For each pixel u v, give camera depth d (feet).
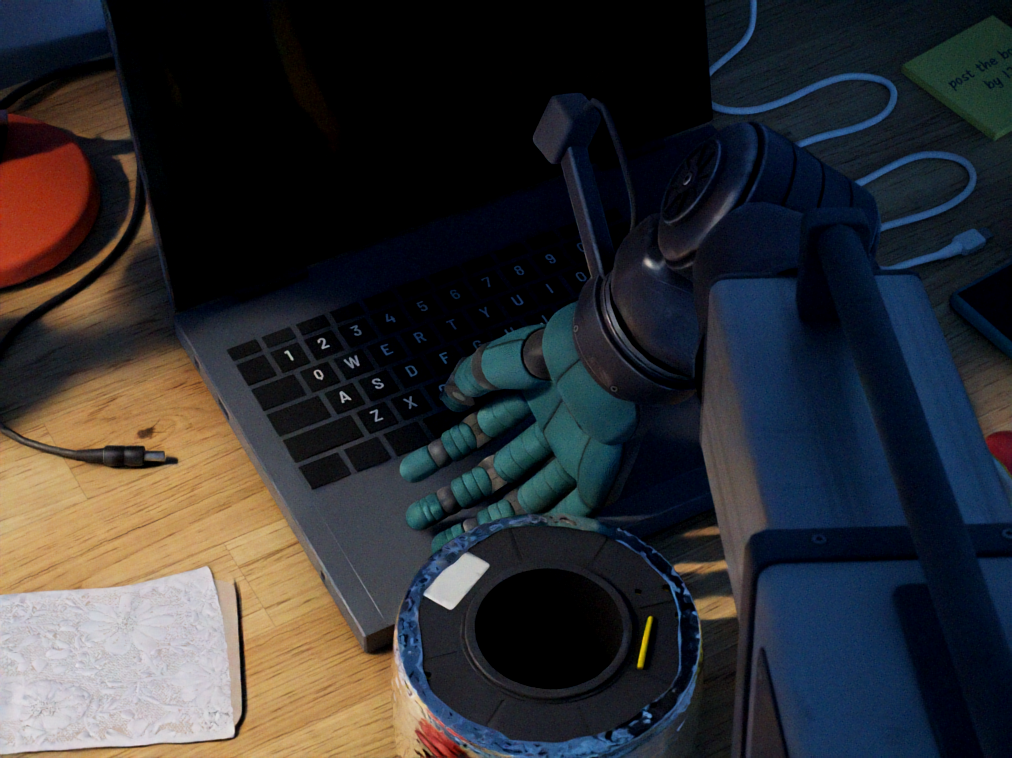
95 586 3.698
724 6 4.671
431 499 3.646
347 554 3.676
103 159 4.364
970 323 4.088
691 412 3.876
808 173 2.975
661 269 3.061
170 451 3.886
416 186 4.108
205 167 3.897
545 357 3.315
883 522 2.288
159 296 4.126
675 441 3.833
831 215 2.563
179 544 3.755
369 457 3.804
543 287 4.064
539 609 3.387
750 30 4.577
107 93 4.489
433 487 3.768
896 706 2.014
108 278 4.156
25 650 3.603
